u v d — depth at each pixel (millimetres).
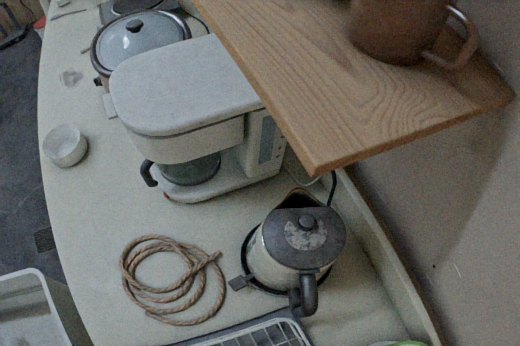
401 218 585
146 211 707
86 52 950
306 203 528
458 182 406
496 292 363
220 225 698
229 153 732
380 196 631
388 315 609
